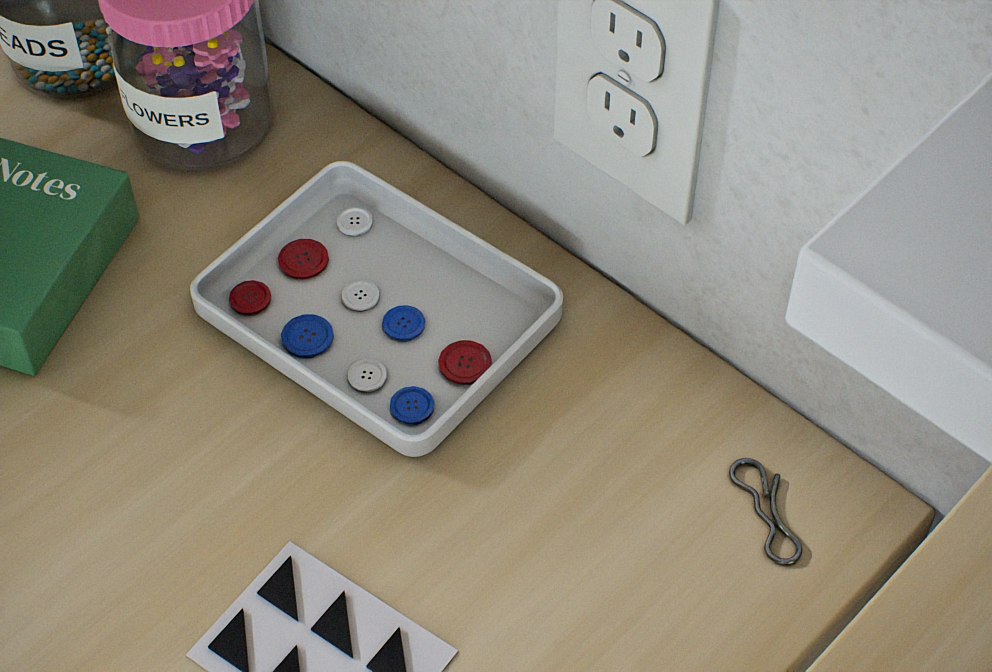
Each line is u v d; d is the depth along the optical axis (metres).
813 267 0.236
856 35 0.513
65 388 0.667
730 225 0.621
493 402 0.662
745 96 0.570
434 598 0.607
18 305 0.655
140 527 0.626
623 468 0.642
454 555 0.618
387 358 0.671
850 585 0.609
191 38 0.677
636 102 0.607
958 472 0.610
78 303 0.689
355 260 0.704
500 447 0.648
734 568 0.614
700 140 0.601
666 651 0.593
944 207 0.241
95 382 0.669
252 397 0.664
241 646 0.592
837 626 0.604
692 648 0.593
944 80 0.497
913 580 0.498
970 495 0.517
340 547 0.620
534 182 0.703
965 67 0.488
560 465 0.643
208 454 0.647
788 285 0.617
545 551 0.619
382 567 0.615
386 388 0.661
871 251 0.235
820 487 0.636
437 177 0.739
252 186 0.736
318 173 0.719
